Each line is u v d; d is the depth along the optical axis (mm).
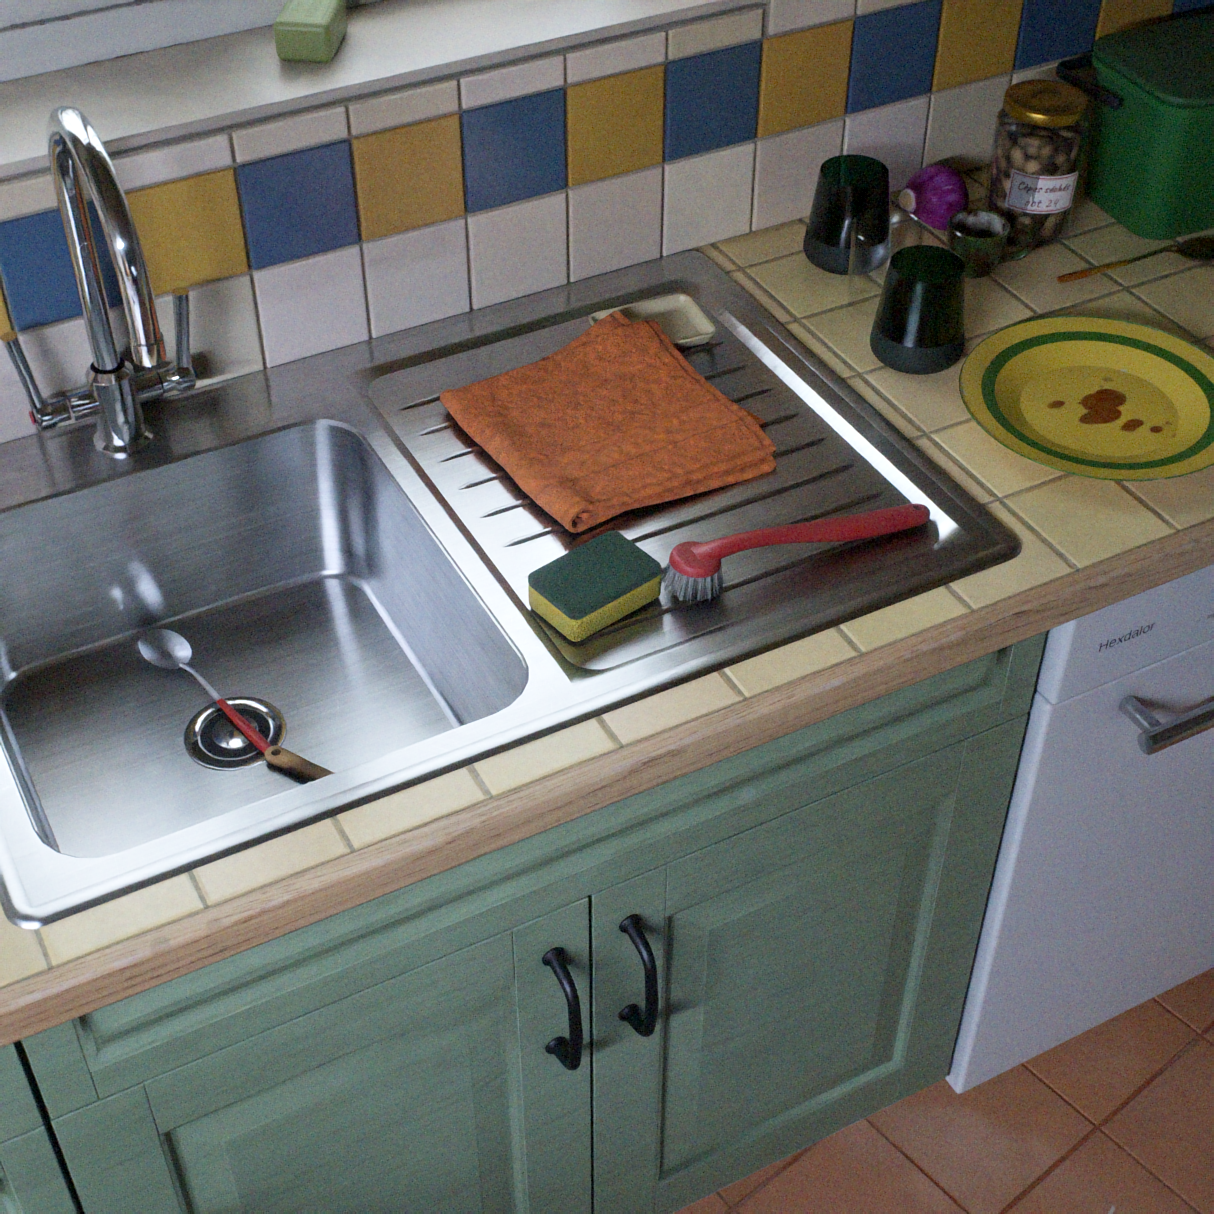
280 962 1339
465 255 1744
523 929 1460
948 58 1886
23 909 1230
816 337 1759
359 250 1683
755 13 1735
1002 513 1554
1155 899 1966
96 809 1528
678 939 1594
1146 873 1917
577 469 1577
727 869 1550
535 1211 1753
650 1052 1675
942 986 1879
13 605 1613
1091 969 1997
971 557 1505
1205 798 1876
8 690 1635
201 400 1678
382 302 1731
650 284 1827
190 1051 1350
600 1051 1631
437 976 1443
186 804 1532
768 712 1379
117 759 1572
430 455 1624
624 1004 1602
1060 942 1918
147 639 1677
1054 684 1597
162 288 1608
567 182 1754
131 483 1602
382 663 1661
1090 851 1824
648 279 1834
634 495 1552
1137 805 1812
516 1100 1617
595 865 1454
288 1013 1379
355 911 1354
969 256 1810
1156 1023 2231
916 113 1910
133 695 1631
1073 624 1546
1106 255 1872
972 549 1514
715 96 1772
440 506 1559
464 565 1500
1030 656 1576
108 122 1538
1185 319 1781
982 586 1483
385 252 1698
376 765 1331
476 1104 1589
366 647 1677
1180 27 1885
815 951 1711
